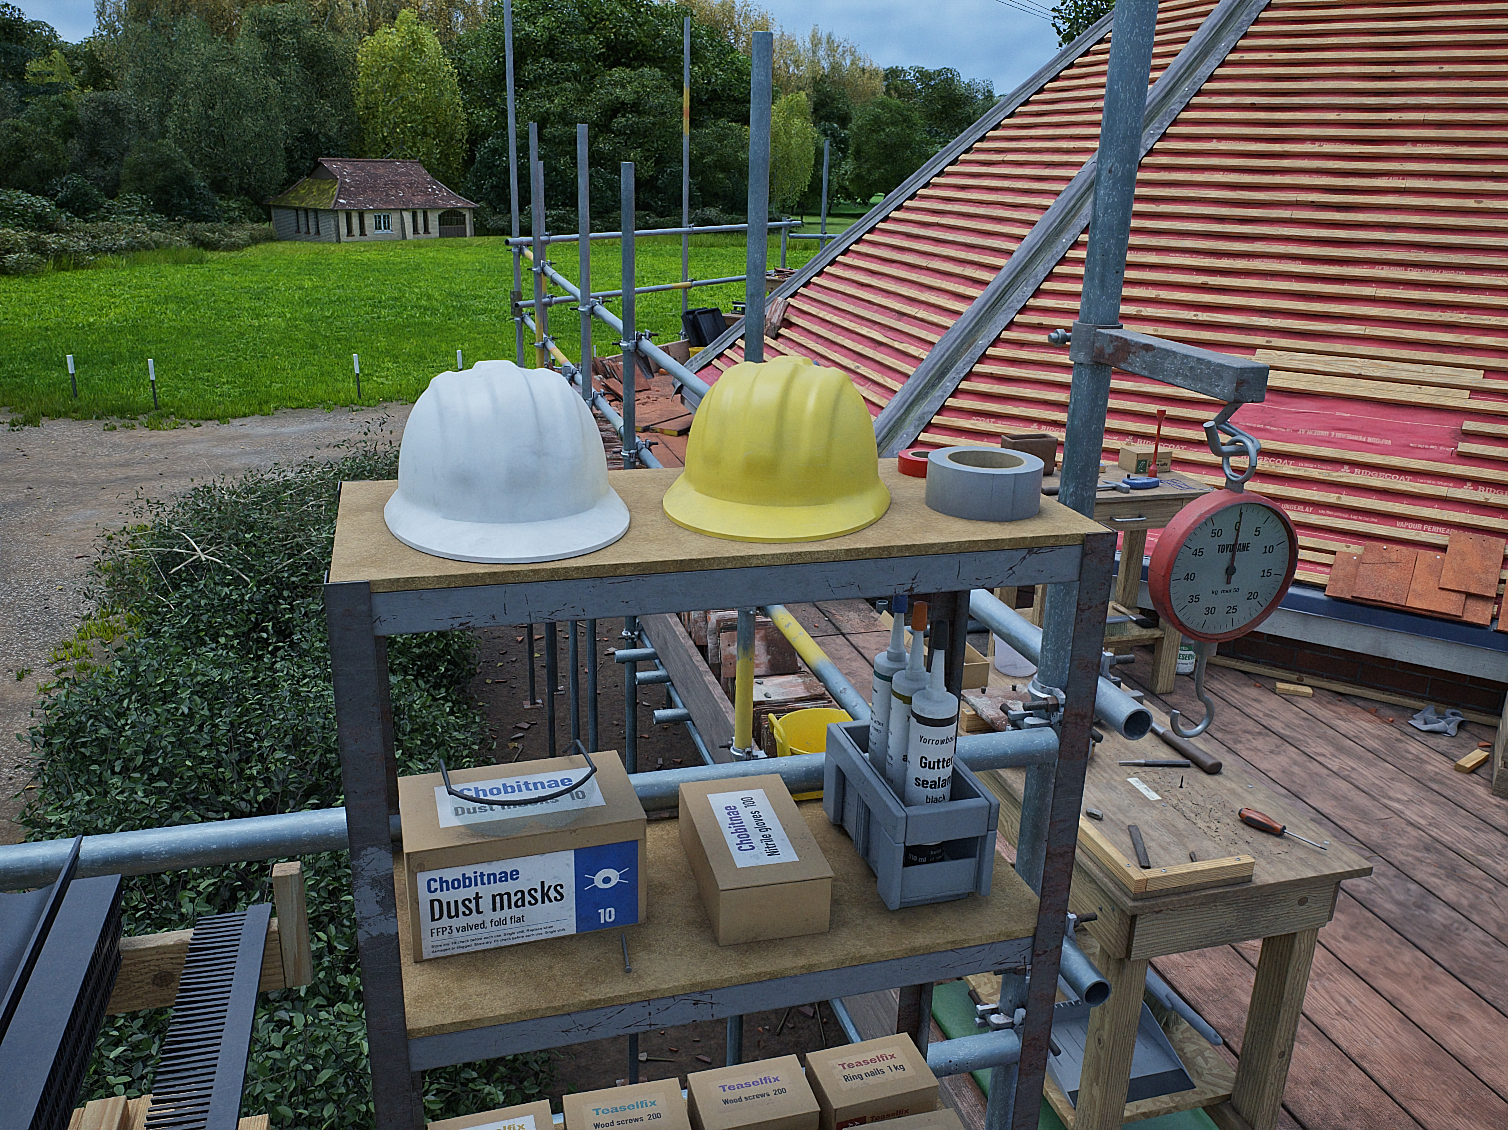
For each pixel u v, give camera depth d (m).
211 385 22.080
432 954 1.194
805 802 1.510
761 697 3.759
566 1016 1.146
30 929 1.116
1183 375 1.307
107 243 49.251
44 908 1.142
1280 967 1.977
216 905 4.910
